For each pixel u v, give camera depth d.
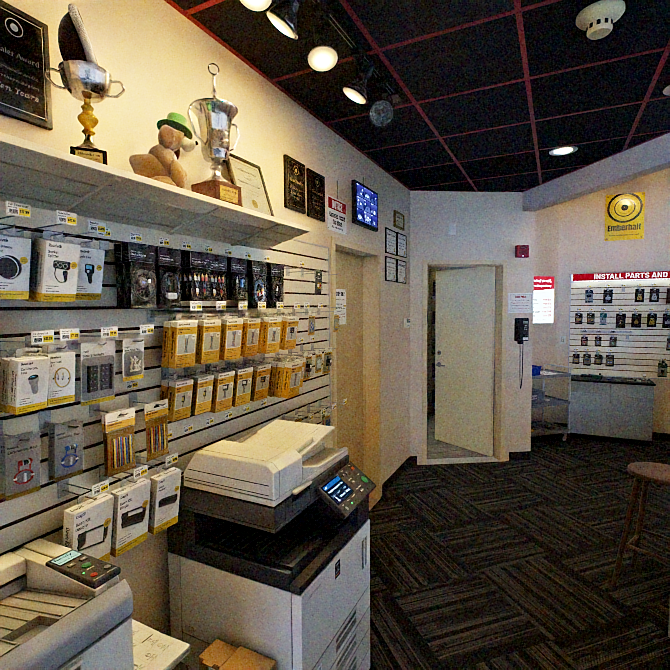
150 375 1.671
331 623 1.661
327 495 1.704
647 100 2.602
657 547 3.123
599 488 4.130
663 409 5.521
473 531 3.367
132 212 1.476
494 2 1.751
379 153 3.475
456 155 3.538
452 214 4.650
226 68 2.043
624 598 2.586
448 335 5.415
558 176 4.145
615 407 5.407
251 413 2.233
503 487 4.172
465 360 5.223
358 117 2.808
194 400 1.766
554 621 2.404
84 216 1.420
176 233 1.763
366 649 1.985
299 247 2.615
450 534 3.326
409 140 3.207
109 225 1.506
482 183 4.361
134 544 1.472
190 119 1.657
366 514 1.963
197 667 1.693
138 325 1.619
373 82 2.370
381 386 3.952
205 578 1.646
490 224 4.696
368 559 1.985
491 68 2.240
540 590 2.665
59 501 1.372
